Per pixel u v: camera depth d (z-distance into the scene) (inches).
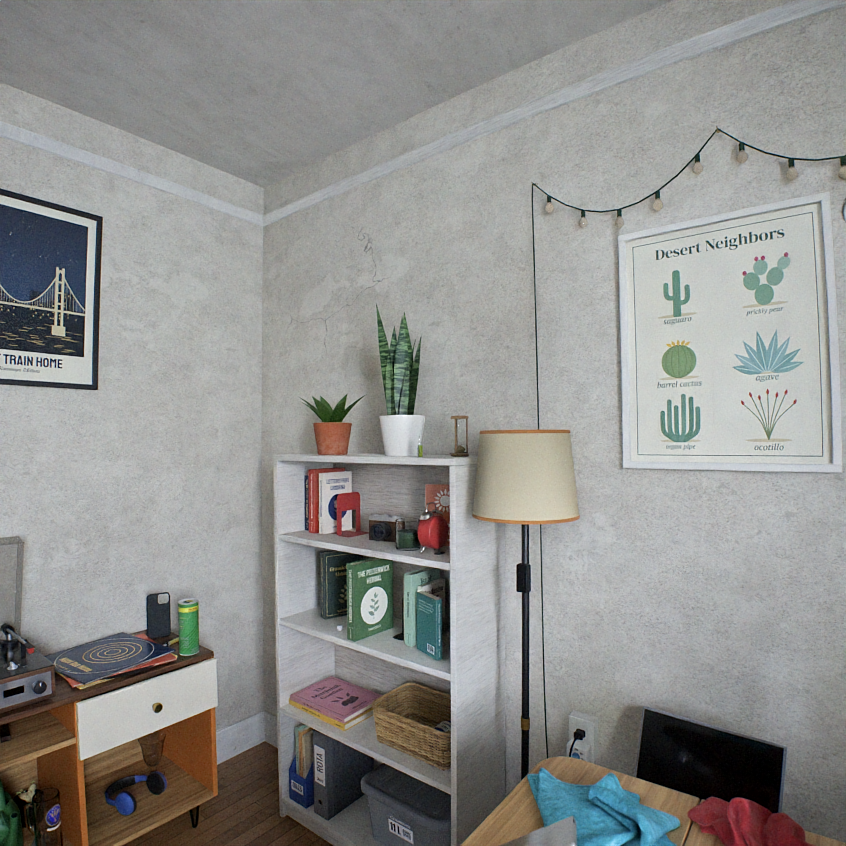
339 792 72.46
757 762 45.46
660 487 55.43
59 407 71.51
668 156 55.17
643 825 30.10
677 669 53.89
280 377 94.72
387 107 74.76
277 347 95.41
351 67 66.15
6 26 56.00
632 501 57.19
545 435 52.45
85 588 73.49
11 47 59.37
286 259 94.34
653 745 51.30
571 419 61.62
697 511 53.16
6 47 59.29
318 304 88.83
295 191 93.24
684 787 48.37
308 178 91.14
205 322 89.35
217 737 88.57
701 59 53.01
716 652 51.68
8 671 54.12
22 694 53.67
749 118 50.36
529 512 51.47
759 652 49.35
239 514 93.84
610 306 58.97
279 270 95.52
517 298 66.13
